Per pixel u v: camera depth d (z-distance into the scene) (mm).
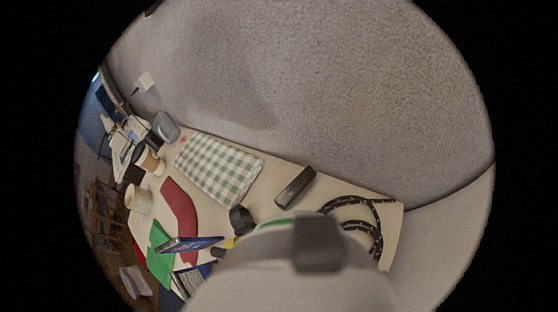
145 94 348
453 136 75
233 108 275
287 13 73
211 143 397
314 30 88
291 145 321
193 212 300
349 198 306
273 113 247
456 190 121
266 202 322
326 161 319
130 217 268
